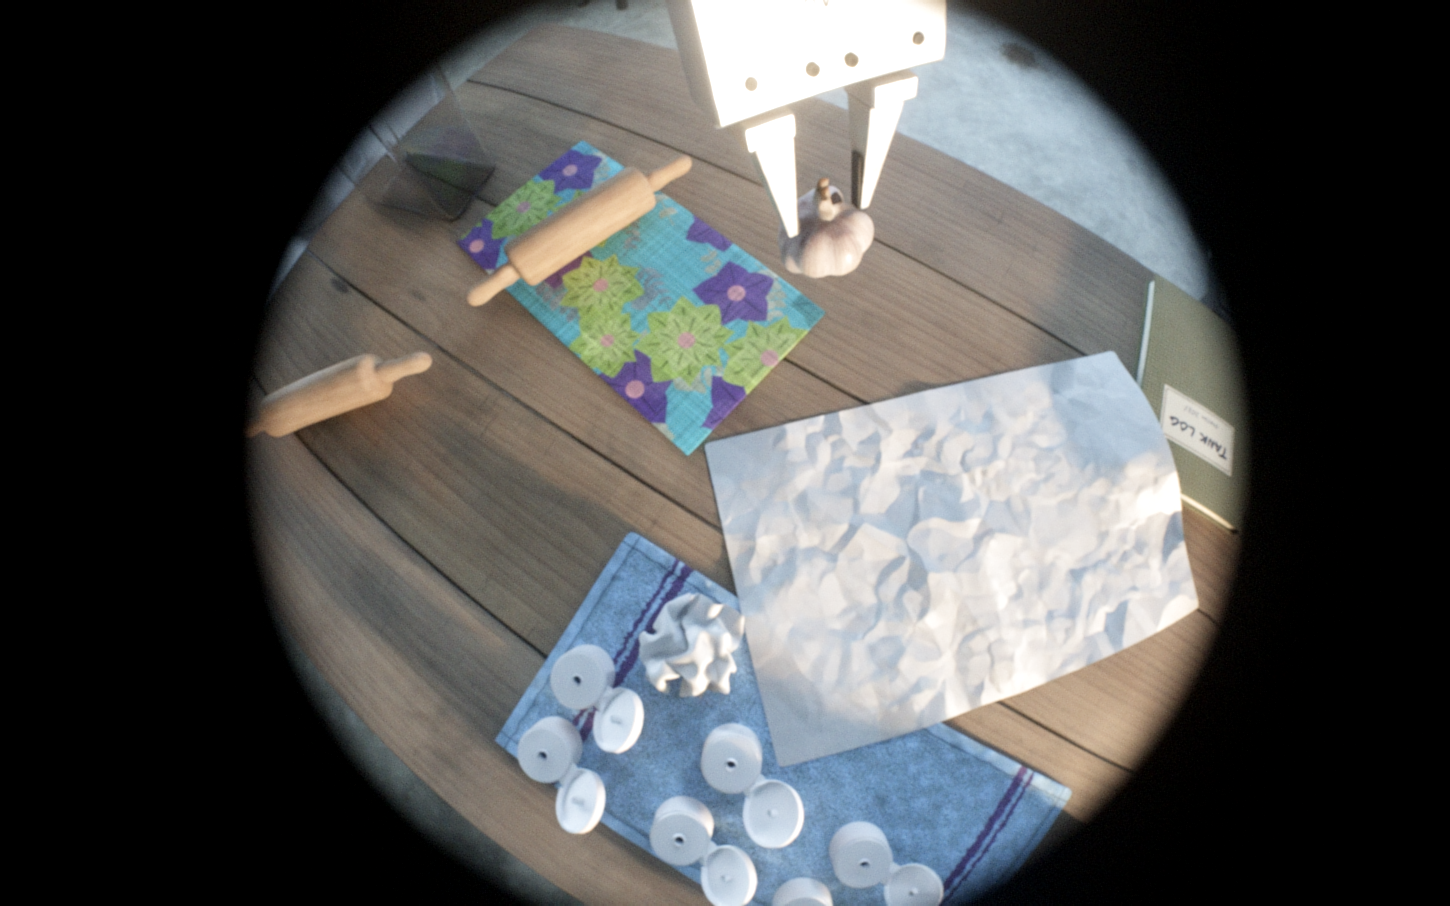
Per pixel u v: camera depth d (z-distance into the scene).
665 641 0.292
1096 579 0.317
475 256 0.396
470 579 0.326
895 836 0.274
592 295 0.381
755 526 0.332
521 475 0.346
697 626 0.301
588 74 0.462
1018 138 1.519
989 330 0.369
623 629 0.312
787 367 0.364
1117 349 0.364
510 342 0.375
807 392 0.358
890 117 0.196
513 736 0.294
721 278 0.383
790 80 0.159
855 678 0.301
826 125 0.431
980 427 0.348
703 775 0.287
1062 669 0.301
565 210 0.355
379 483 0.346
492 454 0.350
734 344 0.367
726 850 0.258
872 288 0.381
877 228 0.396
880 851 0.255
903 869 0.252
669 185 0.413
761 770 0.288
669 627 0.293
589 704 0.282
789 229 0.237
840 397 0.357
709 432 0.349
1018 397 0.354
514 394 0.363
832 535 0.330
